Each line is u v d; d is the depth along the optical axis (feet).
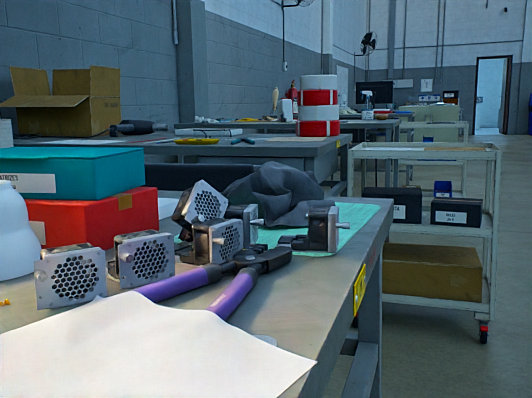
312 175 2.486
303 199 2.440
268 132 23.996
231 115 19.695
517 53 48.864
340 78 40.148
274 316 1.357
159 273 1.628
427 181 22.785
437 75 50.984
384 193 8.210
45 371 1.107
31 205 1.971
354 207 2.689
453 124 15.417
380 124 12.700
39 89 9.780
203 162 6.871
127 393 1.012
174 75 15.433
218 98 18.501
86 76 9.949
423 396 6.384
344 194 8.865
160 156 14.800
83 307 1.342
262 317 1.352
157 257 1.618
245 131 21.161
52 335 1.217
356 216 2.479
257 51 22.219
